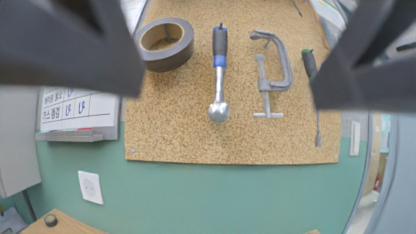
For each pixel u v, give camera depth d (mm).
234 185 313
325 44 228
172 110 275
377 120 1511
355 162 332
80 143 282
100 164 293
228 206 319
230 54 264
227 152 290
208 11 243
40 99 245
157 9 234
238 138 288
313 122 291
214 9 243
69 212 307
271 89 240
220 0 237
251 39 238
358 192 353
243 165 308
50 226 198
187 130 281
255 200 321
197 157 289
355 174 340
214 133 284
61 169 287
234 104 279
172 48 196
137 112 271
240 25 253
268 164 310
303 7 238
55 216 243
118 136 282
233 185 312
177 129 280
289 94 280
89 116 264
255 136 289
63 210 305
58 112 252
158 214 315
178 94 271
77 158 287
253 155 294
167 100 272
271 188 319
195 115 278
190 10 241
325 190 334
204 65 265
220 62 221
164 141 282
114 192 303
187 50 212
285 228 341
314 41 260
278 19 250
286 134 291
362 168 341
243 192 316
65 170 288
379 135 1571
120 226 317
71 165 288
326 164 321
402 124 309
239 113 281
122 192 304
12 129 122
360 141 323
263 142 291
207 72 268
